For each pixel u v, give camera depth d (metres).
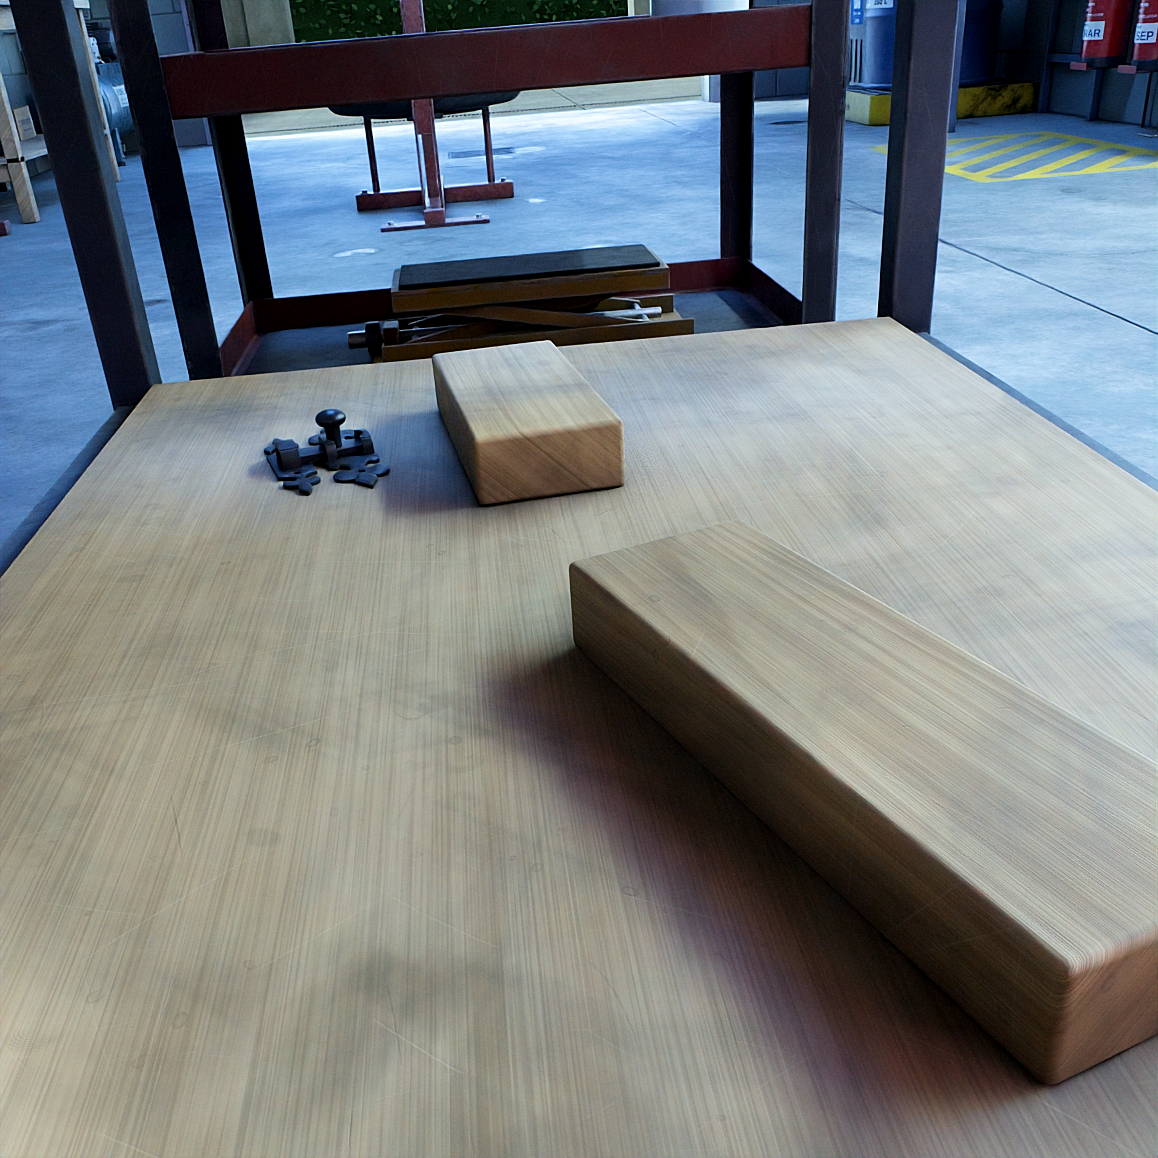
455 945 0.384
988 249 2.570
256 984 0.375
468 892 0.407
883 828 0.355
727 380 0.931
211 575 0.664
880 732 0.396
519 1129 0.319
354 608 0.613
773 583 0.502
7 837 0.455
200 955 0.389
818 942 0.373
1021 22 5.154
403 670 0.551
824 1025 0.343
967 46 4.968
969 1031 0.338
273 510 0.748
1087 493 0.678
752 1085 0.326
